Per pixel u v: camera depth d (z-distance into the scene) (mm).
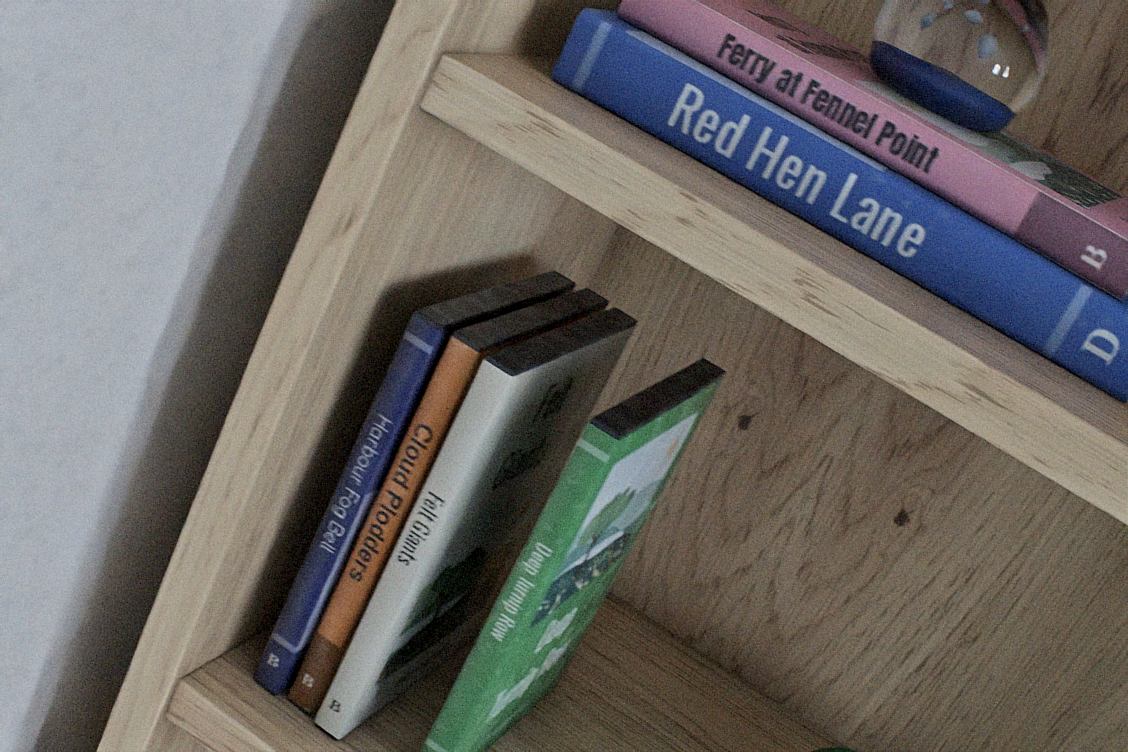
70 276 522
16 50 436
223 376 665
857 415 785
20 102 450
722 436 818
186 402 648
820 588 811
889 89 574
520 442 627
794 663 826
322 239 553
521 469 652
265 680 645
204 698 624
